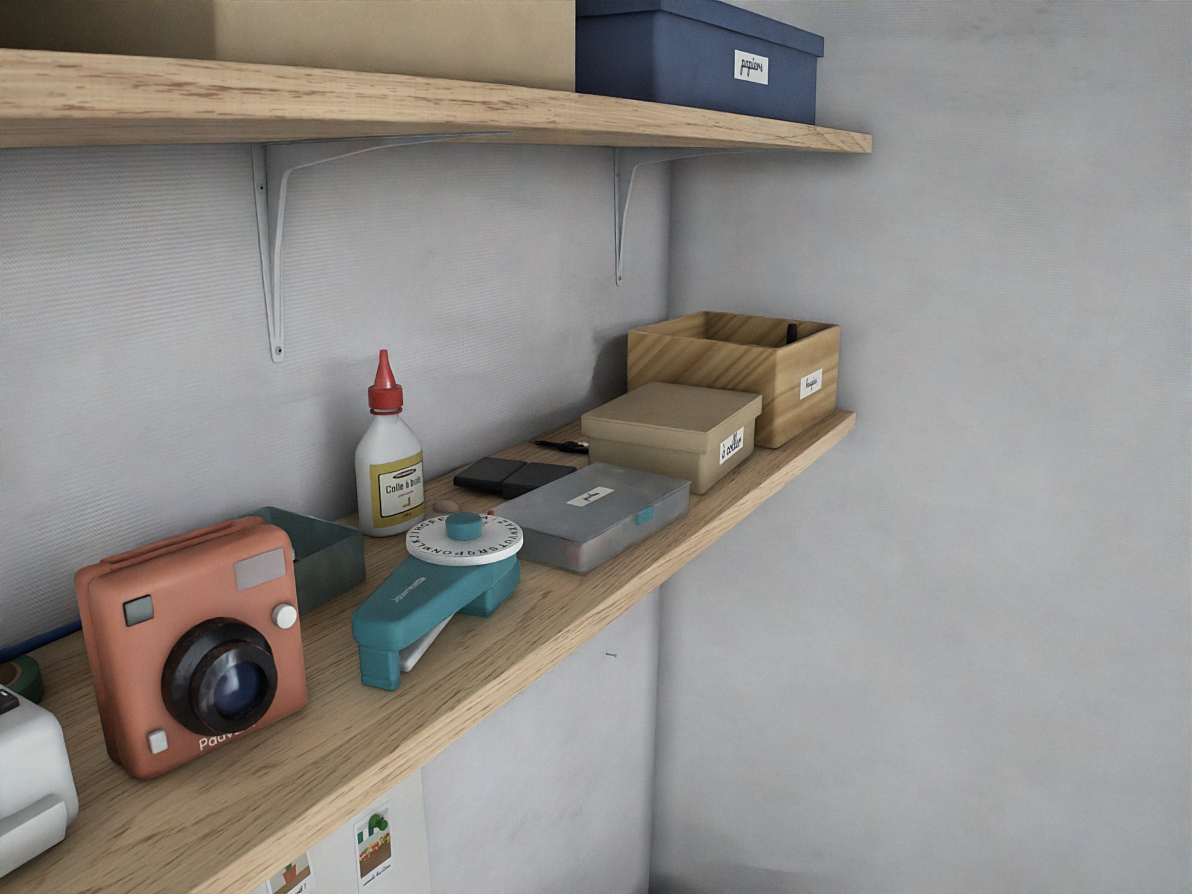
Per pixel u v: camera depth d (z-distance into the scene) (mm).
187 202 657
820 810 1392
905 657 1268
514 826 1180
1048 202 1047
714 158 1249
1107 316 1041
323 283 785
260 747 501
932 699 1260
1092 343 1057
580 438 1085
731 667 1416
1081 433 1086
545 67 573
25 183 551
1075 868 1201
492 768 1116
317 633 631
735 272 1272
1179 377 1014
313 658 598
